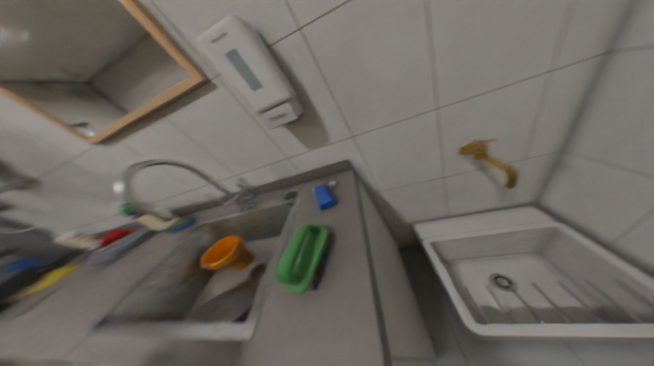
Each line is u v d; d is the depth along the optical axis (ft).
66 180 2.449
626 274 1.592
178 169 2.217
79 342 1.255
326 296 0.887
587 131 1.549
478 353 2.061
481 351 2.065
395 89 1.462
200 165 2.154
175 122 1.752
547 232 2.217
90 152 2.070
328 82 1.443
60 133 1.895
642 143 1.271
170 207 2.834
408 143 1.827
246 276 1.964
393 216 2.786
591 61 1.281
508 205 2.487
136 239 2.386
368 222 1.489
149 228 2.508
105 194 2.648
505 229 2.279
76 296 1.867
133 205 1.242
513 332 1.522
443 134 1.739
